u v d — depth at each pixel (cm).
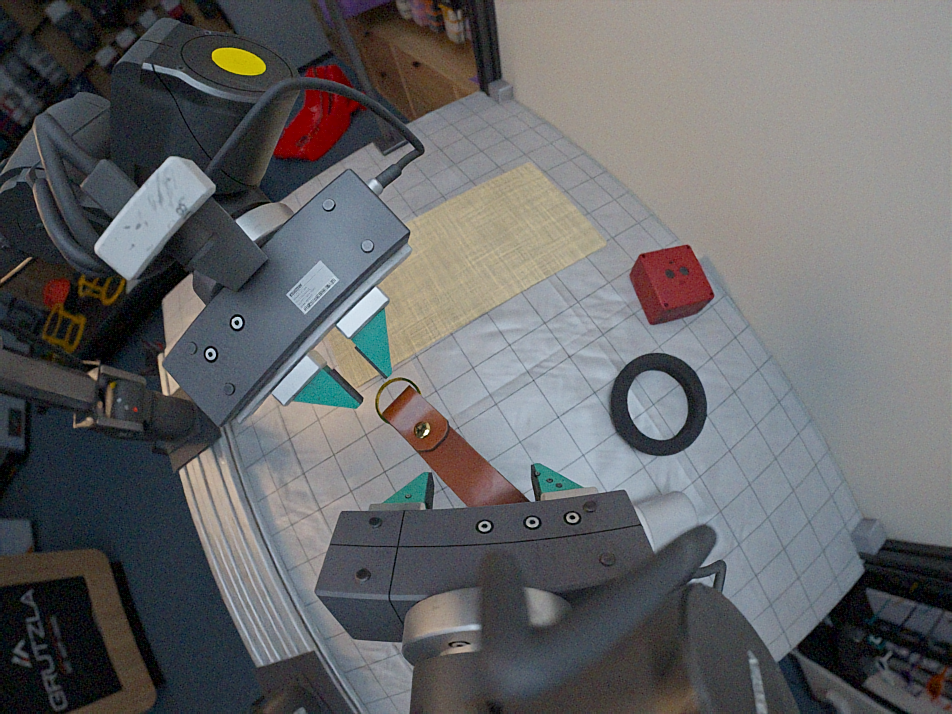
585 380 45.0
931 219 13.0
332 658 38.6
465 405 46.6
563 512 14.2
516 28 45.6
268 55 10.5
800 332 34.0
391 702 36.2
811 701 68.4
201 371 14.3
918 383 19.3
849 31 10.9
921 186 12.7
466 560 12.6
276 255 14.6
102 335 126.2
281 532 45.5
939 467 18.0
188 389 14.2
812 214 24.8
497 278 50.8
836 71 14.0
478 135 60.5
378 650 38.9
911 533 22.5
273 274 14.6
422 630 9.9
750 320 42.3
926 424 19.1
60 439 170.4
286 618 38.0
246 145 11.1
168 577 127.7
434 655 10.6
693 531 5.0
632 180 49.7
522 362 47.0
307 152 175.8
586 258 49.7
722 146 30.7
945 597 31.1
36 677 53.9
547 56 45.3
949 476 16.7
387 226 15.6
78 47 95.3
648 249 48.6
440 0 79.0
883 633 35.9
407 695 36.3
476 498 18.3
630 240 49.4
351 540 13.8
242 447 50.3
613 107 42.2
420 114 154.2
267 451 49.4
